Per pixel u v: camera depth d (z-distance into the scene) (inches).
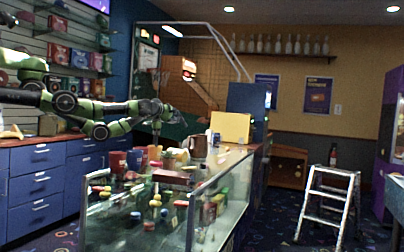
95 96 150.87
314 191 128.00
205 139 87.84
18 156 101.10
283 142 242.08
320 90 232.87
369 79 223.76
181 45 261.87
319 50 228.98
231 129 136.33
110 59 161.84
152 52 213.87
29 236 111.40
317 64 232.99
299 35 231.66
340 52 228.31
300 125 238.09
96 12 157.73
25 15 114.16
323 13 205.15
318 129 234.63
